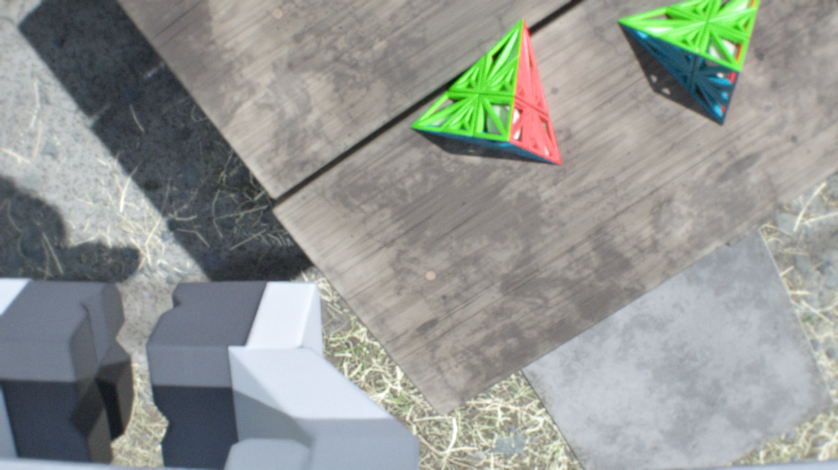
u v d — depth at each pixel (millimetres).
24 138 1467
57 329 92
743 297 1542
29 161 1481
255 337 91
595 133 616
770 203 631
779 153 618
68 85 1435
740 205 632
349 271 653
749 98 605
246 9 589
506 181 629
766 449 1662
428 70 603
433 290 657
